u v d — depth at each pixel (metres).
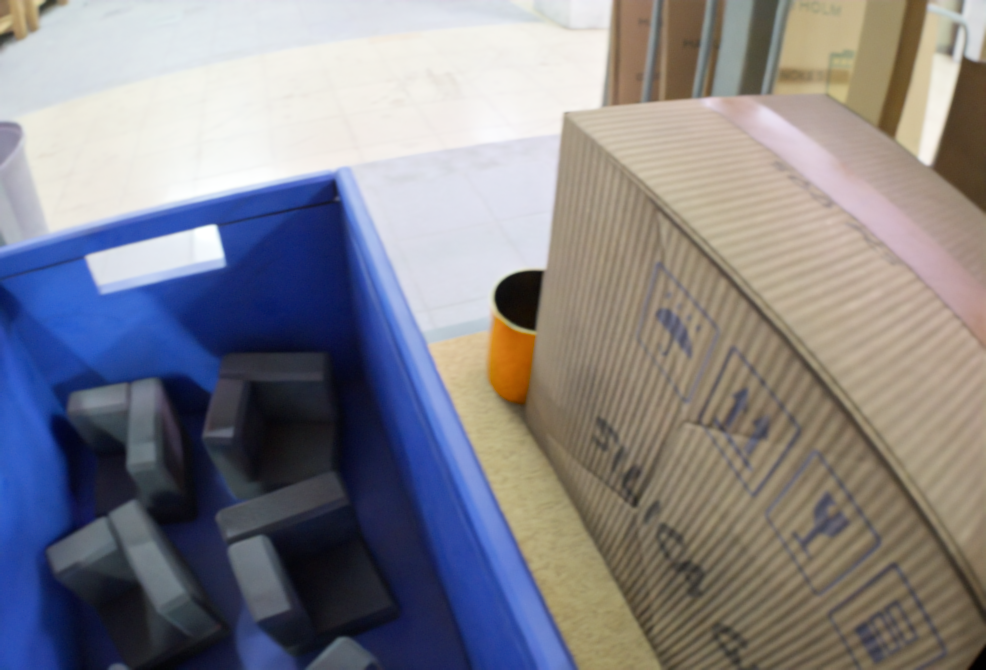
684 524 0.285
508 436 0.493
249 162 1.396
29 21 2.998
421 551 0.394
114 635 0.294
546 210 1.220
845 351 0.184
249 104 1.679
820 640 0.175
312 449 0.432
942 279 0.212
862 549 0.158
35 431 0.363
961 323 0.189
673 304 0.269
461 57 1.944
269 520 0.324
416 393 0.265
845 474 0.170
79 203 1.284
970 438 0.143
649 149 0.299
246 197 0.383
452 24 2.266
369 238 0.340
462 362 0.559
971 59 0.392
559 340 0.404
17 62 2.494
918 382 0.168
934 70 2.593
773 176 0.281
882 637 0.139
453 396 0.528
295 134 1.505
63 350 0.399
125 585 0.318
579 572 0.391
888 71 0.470
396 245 1.131
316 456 0.427
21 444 0.333
